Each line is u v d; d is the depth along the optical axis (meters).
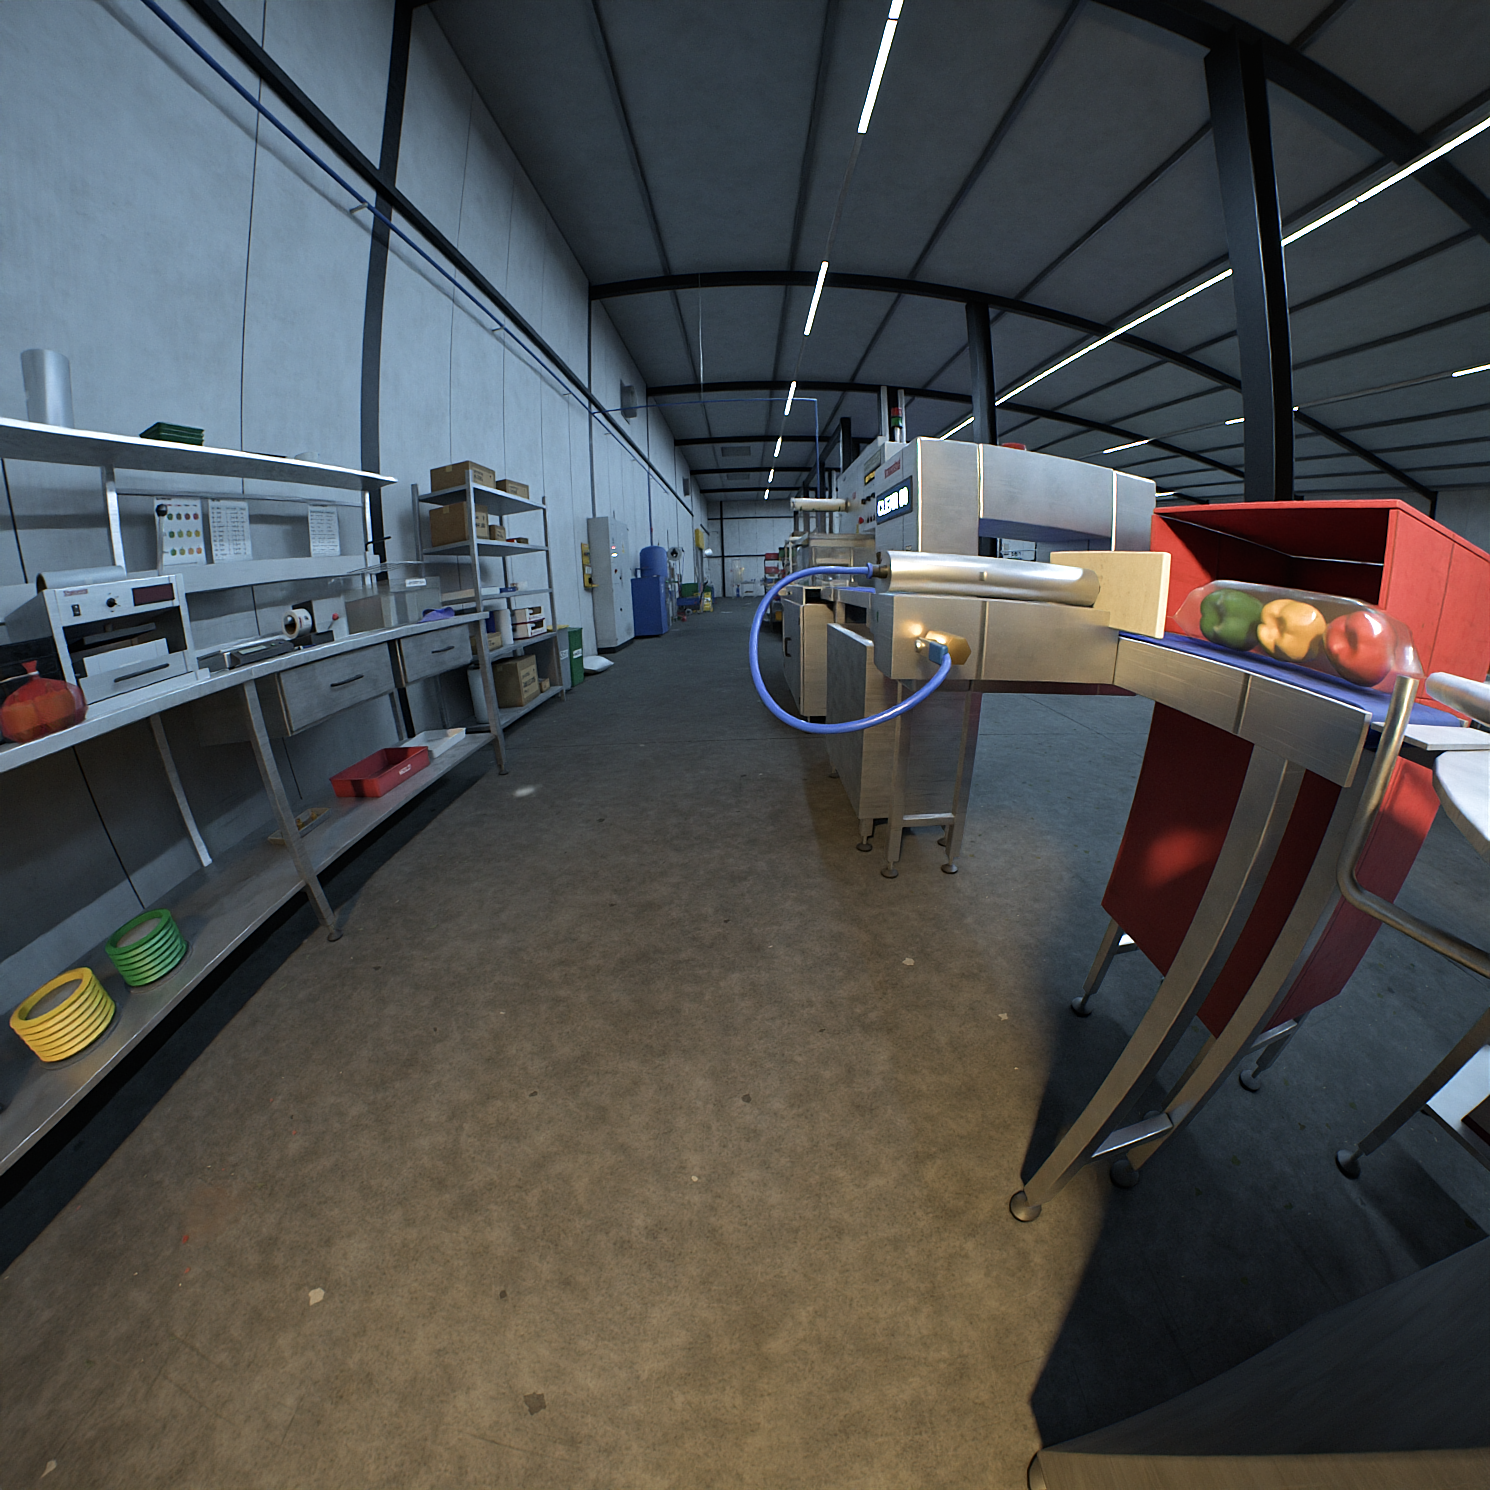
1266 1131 0.545
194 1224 0.384
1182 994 0.366
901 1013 1.071
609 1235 0.604
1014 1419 0.283
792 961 1.266
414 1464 0.213
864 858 1.731
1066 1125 0.725
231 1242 0.389
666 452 12.795
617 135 2.421
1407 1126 0.390
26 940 0.534
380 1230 0.522
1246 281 1.488
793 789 2.313
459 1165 0.686
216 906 0.981
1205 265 2.930
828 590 2.505
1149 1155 0.530
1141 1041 0.414
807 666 2.915
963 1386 0.342
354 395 1.843
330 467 1.528
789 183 3.306
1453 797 0.092
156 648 0.796
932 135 2.353
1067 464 0.706
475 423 3.205
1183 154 1.636
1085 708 3.656
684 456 16.729
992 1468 0.233
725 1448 0.296
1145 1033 0.411
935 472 0.727
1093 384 7.581
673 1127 0.819
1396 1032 0.576
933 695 1.545
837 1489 0.241
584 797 2.294
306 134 0.790
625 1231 0.614
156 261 0.564
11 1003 0.458
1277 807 0.278
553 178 2.866
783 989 1.172
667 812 2.126
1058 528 0.754
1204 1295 0.342
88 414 0.574
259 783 1.610
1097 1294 0.413
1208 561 0.637
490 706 2.462
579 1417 0.319
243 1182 0.500
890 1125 0.801
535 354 4.024
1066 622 0.469
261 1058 0.788
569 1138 0.780
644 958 1.287
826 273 5.125
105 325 0.515
